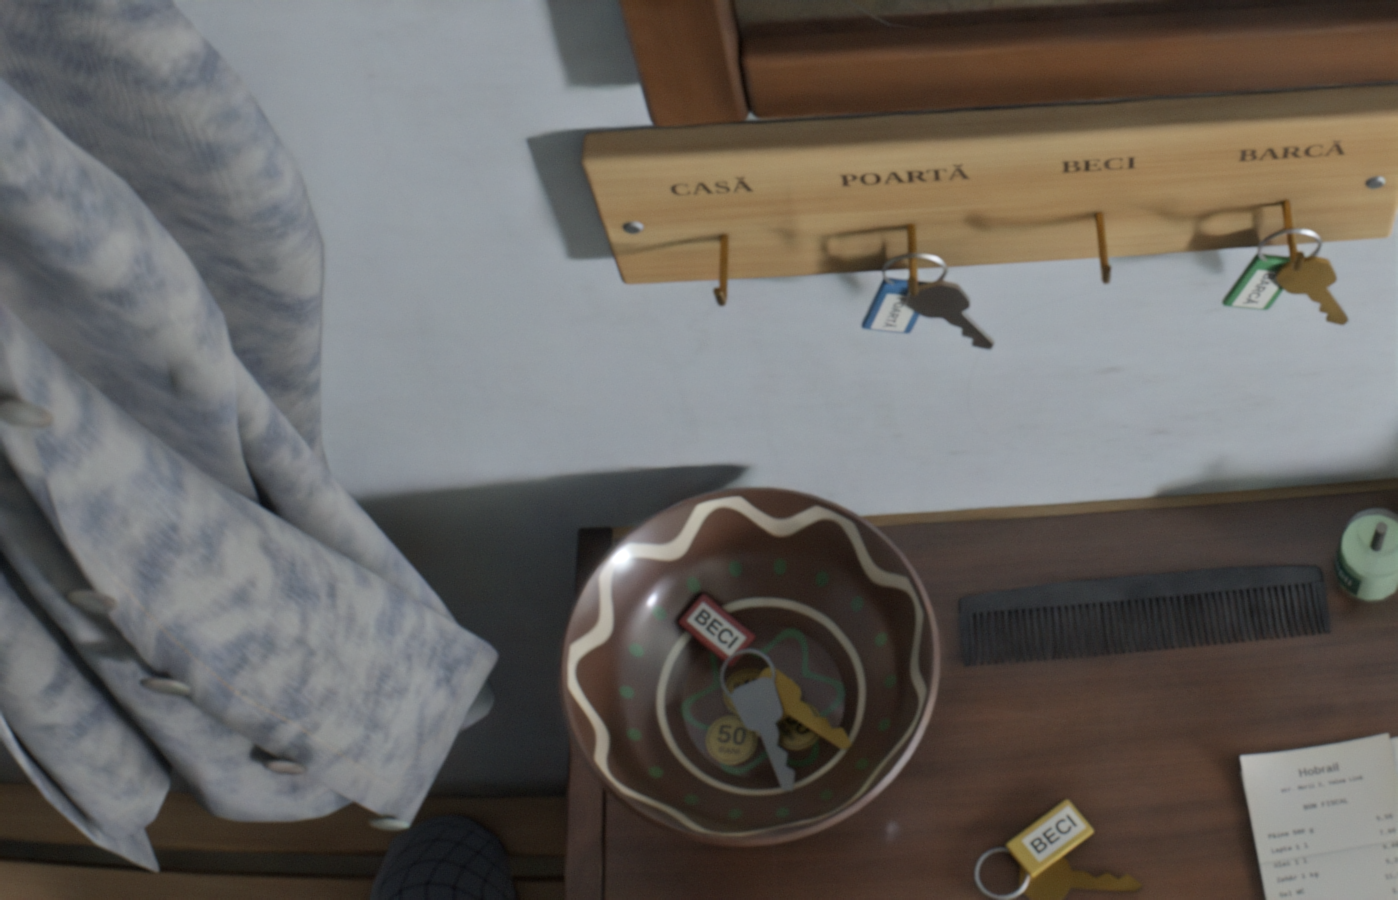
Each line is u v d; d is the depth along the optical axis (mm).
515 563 1018
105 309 597
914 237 761
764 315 840
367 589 767
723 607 938
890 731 887
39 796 1242
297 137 722
